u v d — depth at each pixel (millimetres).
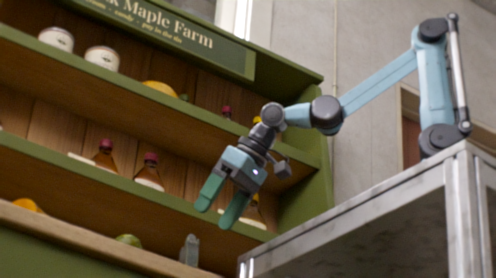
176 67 2529
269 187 2499
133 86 2184
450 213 1267
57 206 2081
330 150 2740
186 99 2379
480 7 3548
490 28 3521
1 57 2111
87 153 2249
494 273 1597
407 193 1356
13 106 2190
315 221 1498
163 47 2510
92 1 2258
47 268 1533
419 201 1342
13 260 1505
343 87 2894
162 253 2233
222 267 2273
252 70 2457
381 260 1579
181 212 2054
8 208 1518
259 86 2625
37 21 2338
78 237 1568
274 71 2566
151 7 2357
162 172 2349
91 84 2175
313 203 2368
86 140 2264
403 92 3079
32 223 1531
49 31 2219
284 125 1816
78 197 2042
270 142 1797
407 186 1362
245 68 2446
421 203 1346
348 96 1827
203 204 1744
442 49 1814
